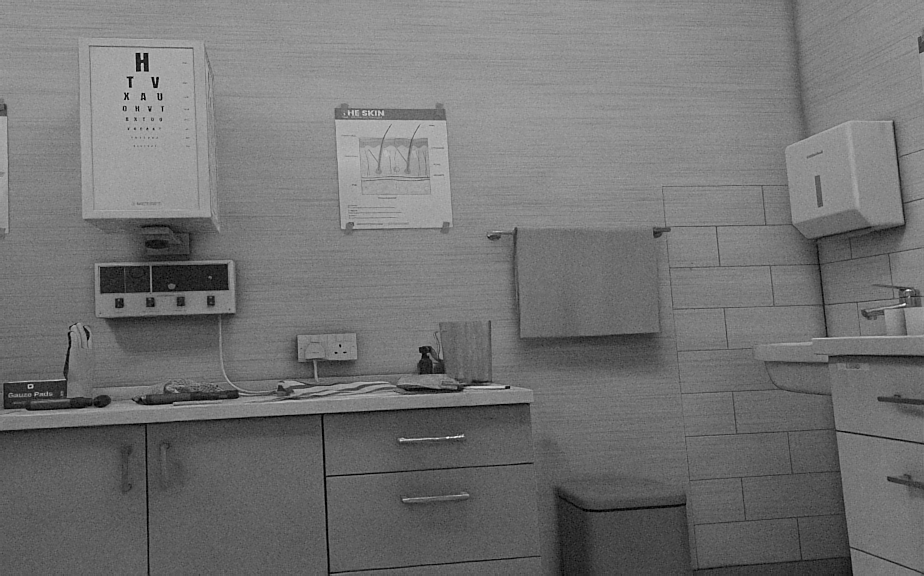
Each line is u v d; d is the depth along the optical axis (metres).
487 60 2.468
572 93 2.499
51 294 2.203
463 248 2.395
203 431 1.829
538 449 2.367
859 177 2.189
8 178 2.217
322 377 2.292
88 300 2.216
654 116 2.534
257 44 2.363
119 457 1.796
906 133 2.189
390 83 2.413
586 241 2.380
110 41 1.969
